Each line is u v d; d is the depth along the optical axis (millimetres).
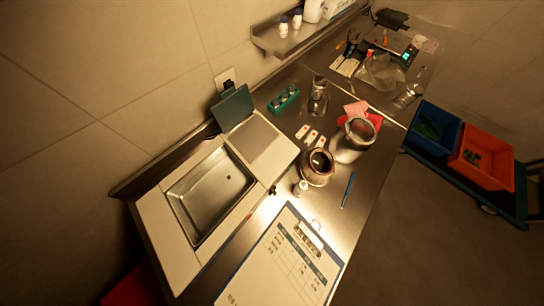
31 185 374
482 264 1114
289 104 869
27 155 340
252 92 818
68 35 292
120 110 427
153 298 676
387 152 724
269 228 547
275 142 584
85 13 293
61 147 376
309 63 1079
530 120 1276
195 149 706
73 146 393
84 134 396
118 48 354
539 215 1185
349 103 885
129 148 508
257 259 501
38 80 295
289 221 560
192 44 473
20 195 369
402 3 1443
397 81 1000
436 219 1261
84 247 596
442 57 1444
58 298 642
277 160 545
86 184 470
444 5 1276
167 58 443
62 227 488
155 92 471
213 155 565
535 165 1389
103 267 747
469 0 1179
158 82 461
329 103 881
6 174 333
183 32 436
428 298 1013
